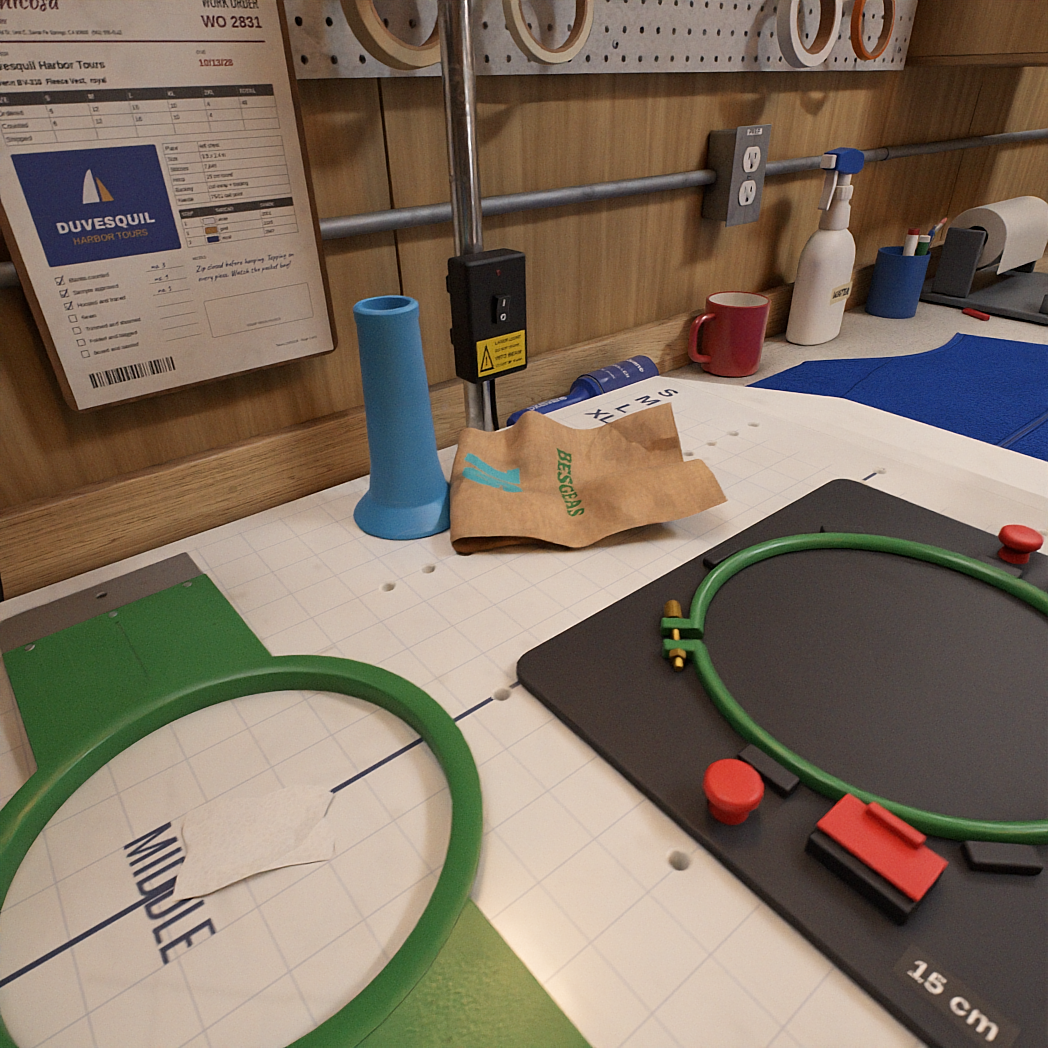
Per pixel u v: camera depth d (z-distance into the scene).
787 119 0.973
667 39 0.762
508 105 0.705
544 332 0.856
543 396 0.854
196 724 0.294
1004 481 0.453
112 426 0.598
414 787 0.265
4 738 0.290
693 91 0.847
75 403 0.544
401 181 0.669
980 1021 0.189
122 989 0.207
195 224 0.546
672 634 0.319
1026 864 0.222
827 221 0.999
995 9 0.965
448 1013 0.191
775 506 0.433
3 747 0.286
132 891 0.233
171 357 0.573
